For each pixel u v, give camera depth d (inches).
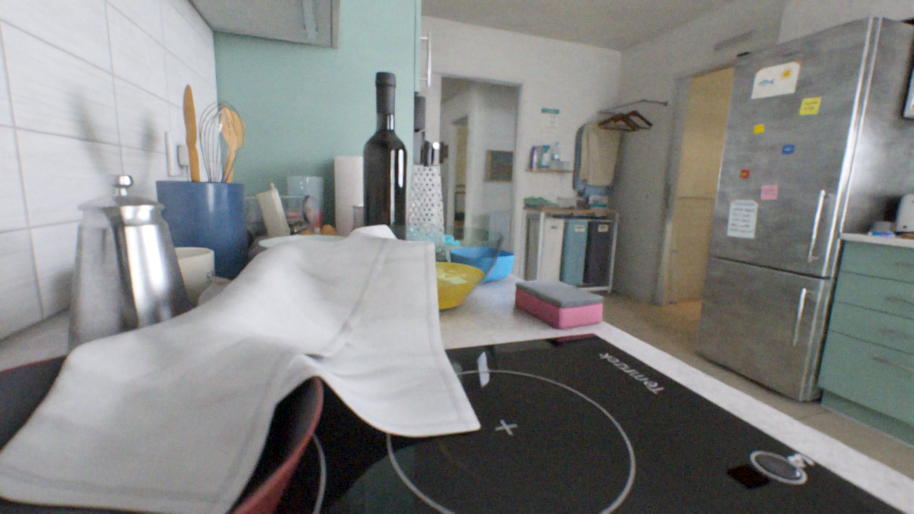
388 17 45.30
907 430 65.00
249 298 12.01
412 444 8.82
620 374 12.53
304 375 8.35
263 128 42.99
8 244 14.32
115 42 21.76
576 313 17.07
